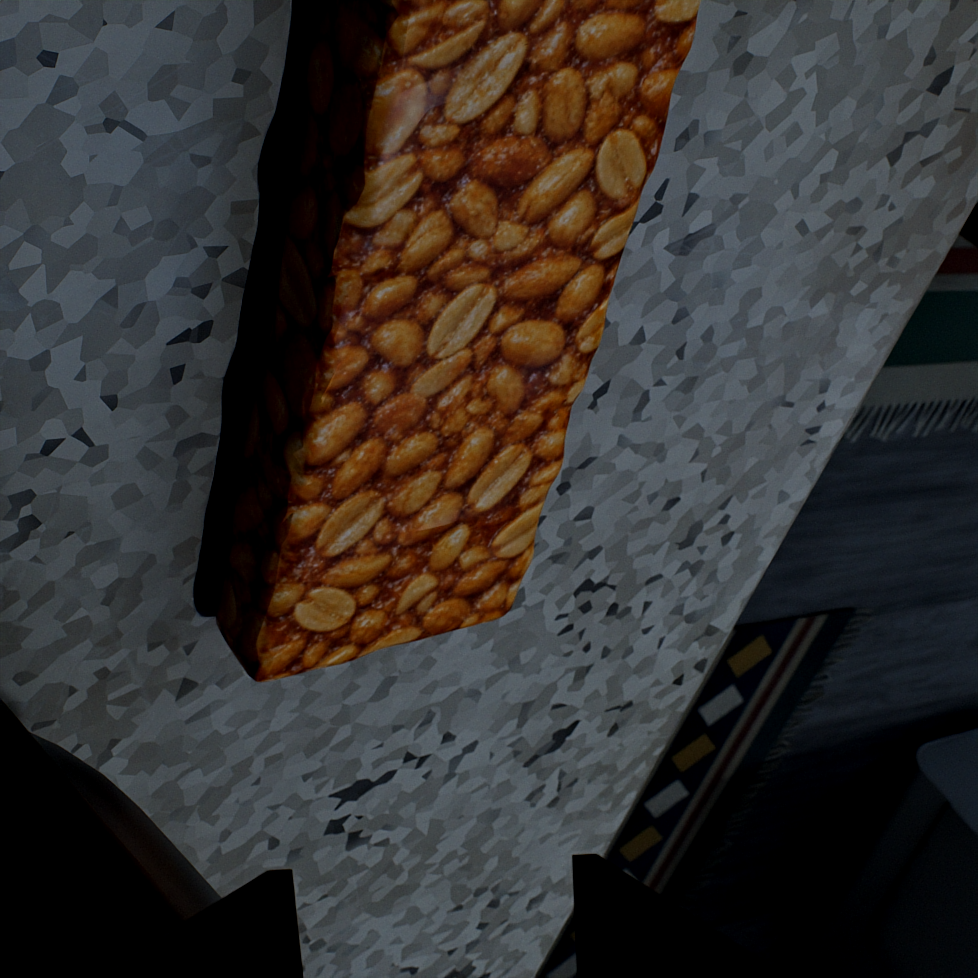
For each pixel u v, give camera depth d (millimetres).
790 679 2421
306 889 346
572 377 267
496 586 290
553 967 2581
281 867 337
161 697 290
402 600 280
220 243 240
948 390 2183
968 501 2382
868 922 2794
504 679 337
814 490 2175
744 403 322
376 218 229
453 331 249
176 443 258
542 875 390
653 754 382
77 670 276
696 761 2427
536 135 235
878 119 293
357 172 226
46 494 251
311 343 241
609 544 327
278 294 244
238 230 240
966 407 2236
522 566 291
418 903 370
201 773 307
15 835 176
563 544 320
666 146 272
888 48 284
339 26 221
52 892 171
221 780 311
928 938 2709
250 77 226
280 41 226
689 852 2580
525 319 256
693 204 283
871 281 319
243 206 238
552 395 267
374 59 217
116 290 236
